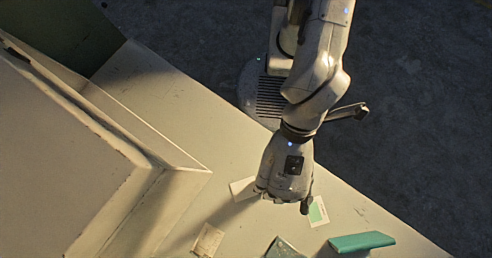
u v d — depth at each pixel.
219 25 1.794
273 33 0.835
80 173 0.258
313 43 0.279
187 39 1.762
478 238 1.398
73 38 0.766
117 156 0.263
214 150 0.736
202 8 1.836
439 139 1.558
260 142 0.743
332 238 0.662
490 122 1.590
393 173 1.499
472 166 1.511
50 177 0.257
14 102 0.280
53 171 0.258
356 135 1.566
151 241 0.535
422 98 1.636
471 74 1.685
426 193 1.467
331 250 0.661
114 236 0.320
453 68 1.698
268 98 1.355
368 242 0.586
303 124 0.327
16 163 0.261
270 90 1.370
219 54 1.728
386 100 1.632
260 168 0.396
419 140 1.557
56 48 0.739
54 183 0.255
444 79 1.674
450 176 1.494
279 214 0.686
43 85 0.300
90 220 0.245
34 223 0.244
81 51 0.815
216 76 1.680
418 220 1.425
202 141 0.744
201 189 0.705
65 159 0.262
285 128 0.348
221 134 0.750
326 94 0.276
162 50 1.737
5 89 0.284
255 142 0.743
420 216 1.431
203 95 0.785
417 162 1.518
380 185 1.480
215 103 0.778
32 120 0.274
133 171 0.259
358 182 1.485
